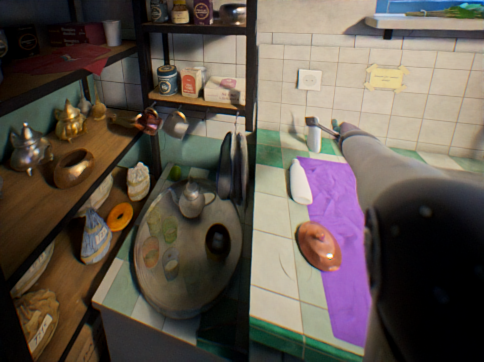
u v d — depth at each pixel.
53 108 0.859
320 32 0.737
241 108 0.687
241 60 0.835
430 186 0.103
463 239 0.080
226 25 0.667
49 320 0.533
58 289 0.640
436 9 0.702
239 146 0.643
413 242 0.088
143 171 0.917
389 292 0.089
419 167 0.153
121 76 1.010
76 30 0.760
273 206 0.551
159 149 0.993
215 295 0.562
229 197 0.715
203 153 0.986
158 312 0.553
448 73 0.657
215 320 0.538
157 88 0.845
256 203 0.560
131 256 0.673
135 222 0.773
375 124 0.747
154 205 0.829
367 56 0.705
